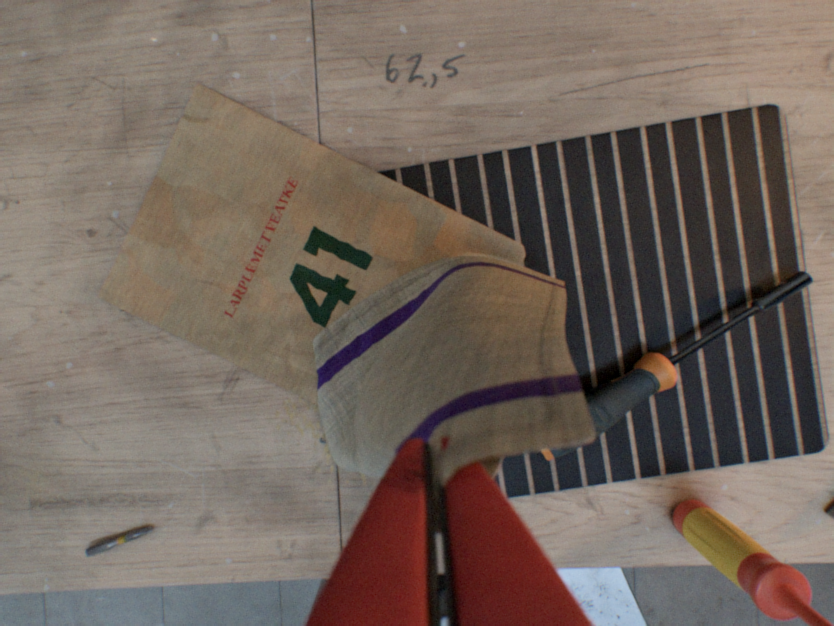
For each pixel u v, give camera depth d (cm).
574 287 38.6
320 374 38.4
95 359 39.6
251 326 39.1
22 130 39.0
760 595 29.4
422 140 38.5
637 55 38.1
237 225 38.8
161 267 39.0
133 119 38.8
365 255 38.6
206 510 40.0
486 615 7.4
